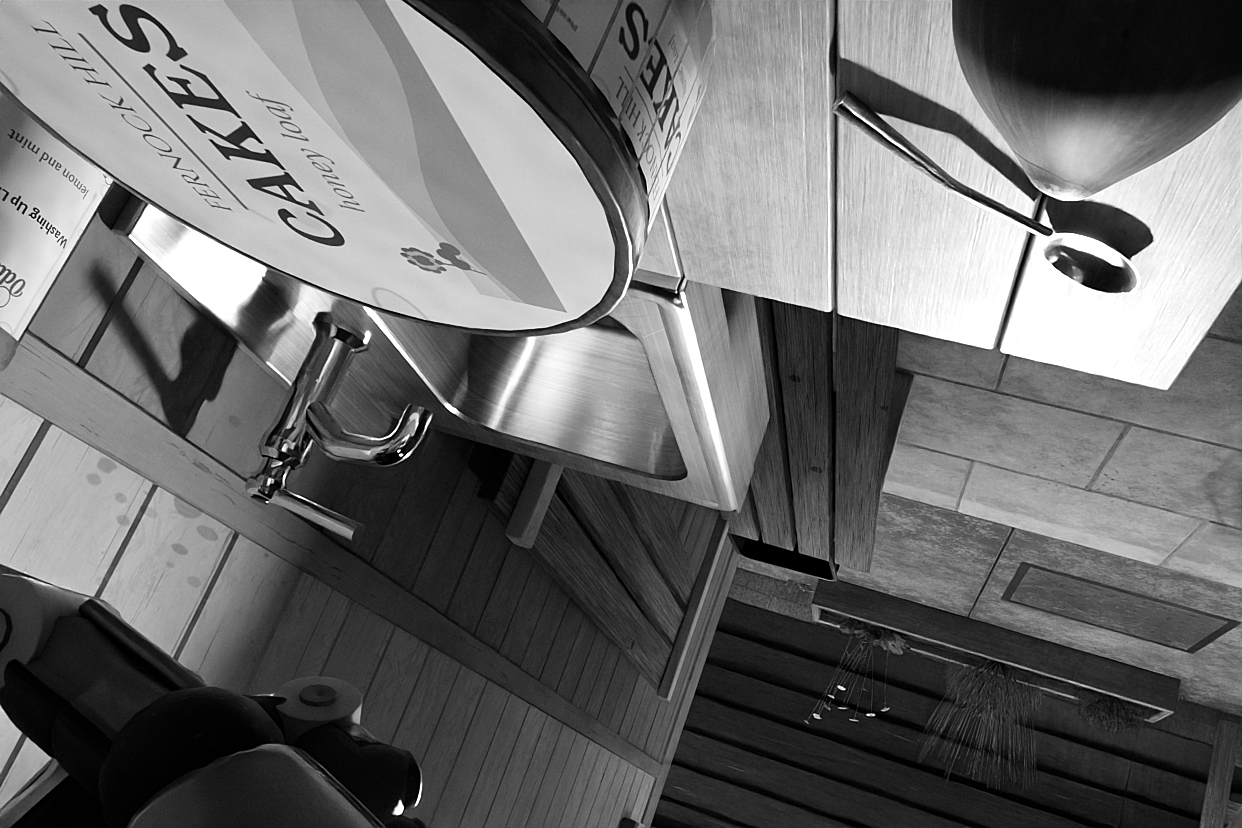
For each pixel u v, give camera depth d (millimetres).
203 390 815
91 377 696
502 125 291
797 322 1472
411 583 1231
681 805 4556
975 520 3312
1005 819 4348
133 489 769
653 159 327
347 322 843
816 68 358
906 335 2388
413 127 307
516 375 1003
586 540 1585
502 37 264
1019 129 245
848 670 4662
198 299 756
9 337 630
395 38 270
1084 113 231
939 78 343
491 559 1438
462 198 337
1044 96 232
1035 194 379
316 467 983
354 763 112
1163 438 2430
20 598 99
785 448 1992
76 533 728
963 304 462
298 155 348
